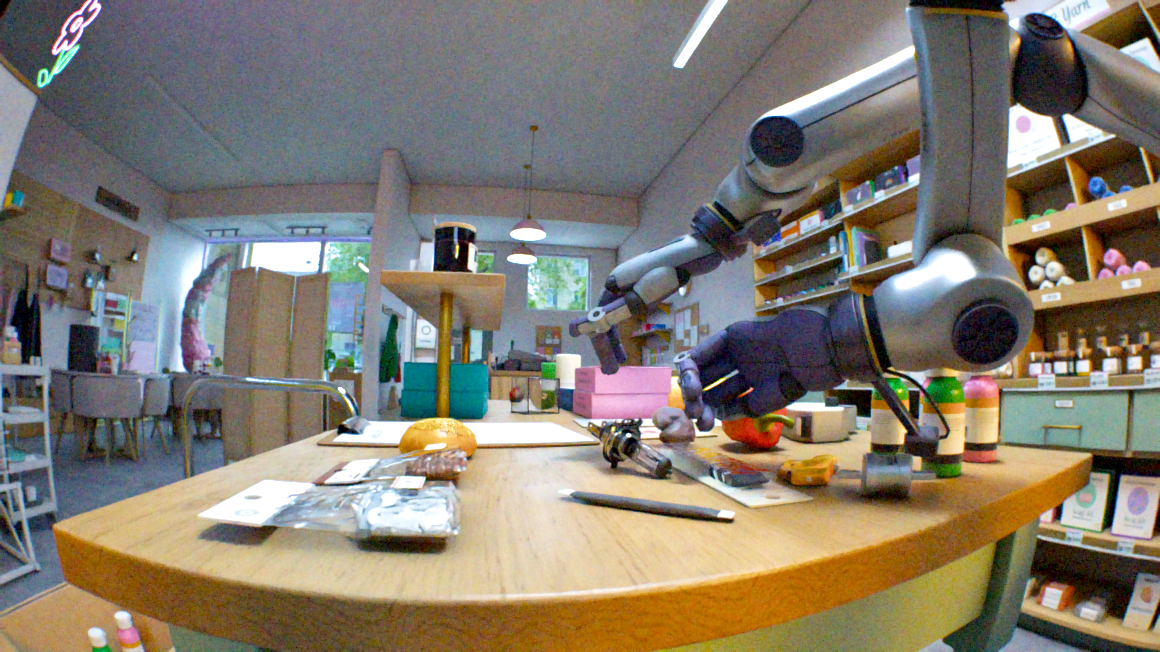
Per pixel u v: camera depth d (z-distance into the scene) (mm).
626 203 6521
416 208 5890
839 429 494
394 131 4456
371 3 2525
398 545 184
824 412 496
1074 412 834
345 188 5692
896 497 244
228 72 2891
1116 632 482
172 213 5049
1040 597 850
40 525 999
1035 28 189
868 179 2147
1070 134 868
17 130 741
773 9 2609
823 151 313
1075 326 1063
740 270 3696
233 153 4359
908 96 273
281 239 6560
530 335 7332
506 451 460
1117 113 161
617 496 265
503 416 859
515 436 546
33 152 2037
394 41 3000
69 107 2284
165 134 3537
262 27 2479
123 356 4128
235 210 5307
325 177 5436
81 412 2116
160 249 4966
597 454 455
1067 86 190
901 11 1715
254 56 2791
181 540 139
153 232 4738
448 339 744
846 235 2107
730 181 406
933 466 283
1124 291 715
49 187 2469
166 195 4915
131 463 2492
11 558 612
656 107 4122
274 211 5446
